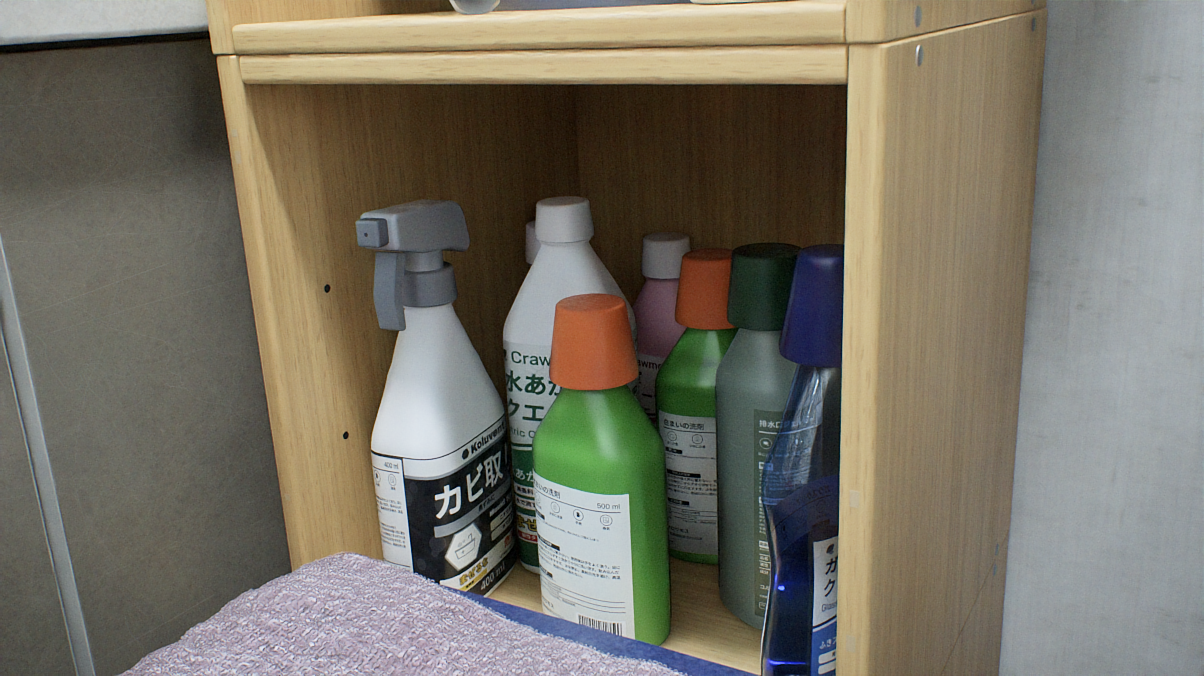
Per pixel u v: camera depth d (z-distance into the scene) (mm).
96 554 597
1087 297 720
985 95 551
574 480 598
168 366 624
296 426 634
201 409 648
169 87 603
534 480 626
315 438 649
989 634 761
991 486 698
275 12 587
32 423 563
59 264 559
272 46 551
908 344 474
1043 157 709
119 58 575
